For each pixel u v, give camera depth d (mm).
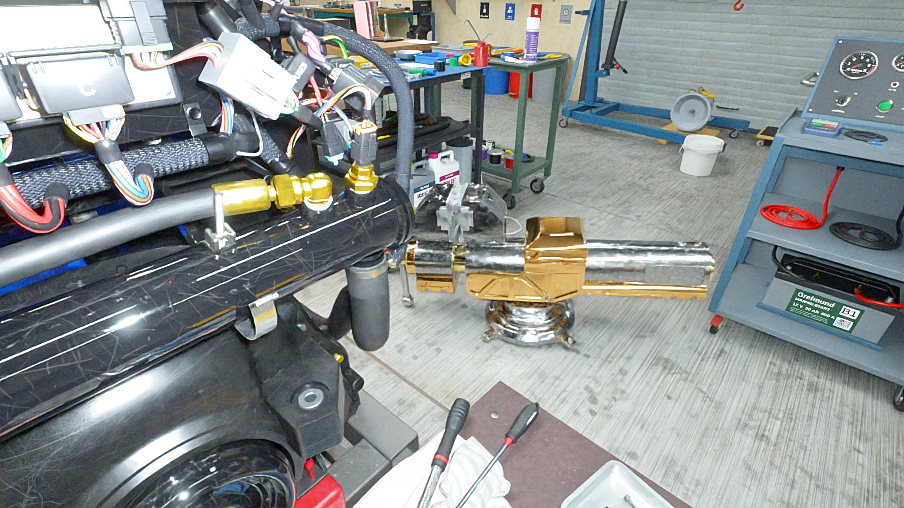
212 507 456
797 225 1538
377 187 480
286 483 506
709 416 1427
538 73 5127
